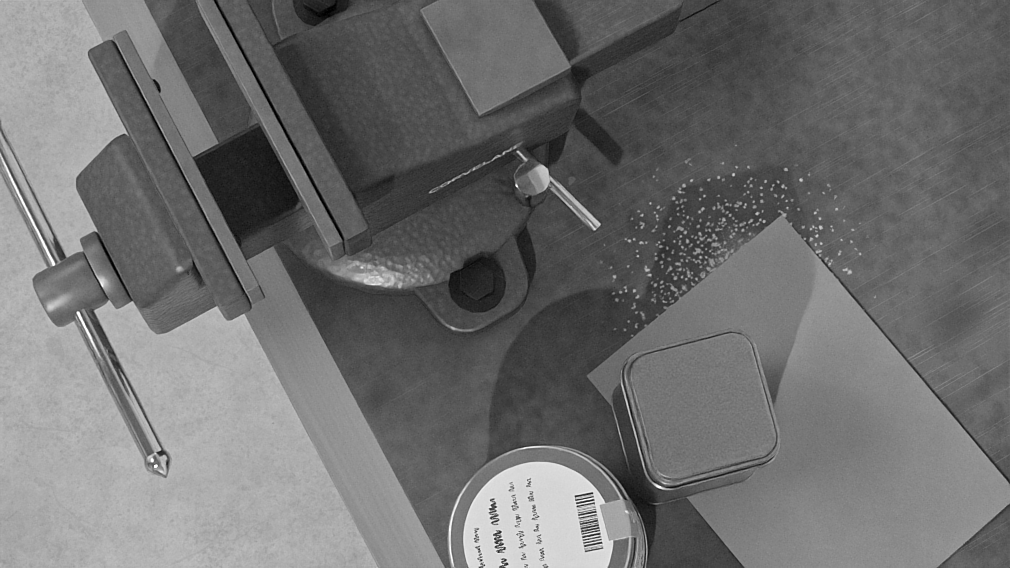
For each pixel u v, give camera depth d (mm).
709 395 904
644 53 1029
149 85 865
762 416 903
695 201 1014
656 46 1030
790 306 1002
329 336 997
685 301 1001
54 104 1890
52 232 947
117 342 1845
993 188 1018
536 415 991
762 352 997
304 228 969
